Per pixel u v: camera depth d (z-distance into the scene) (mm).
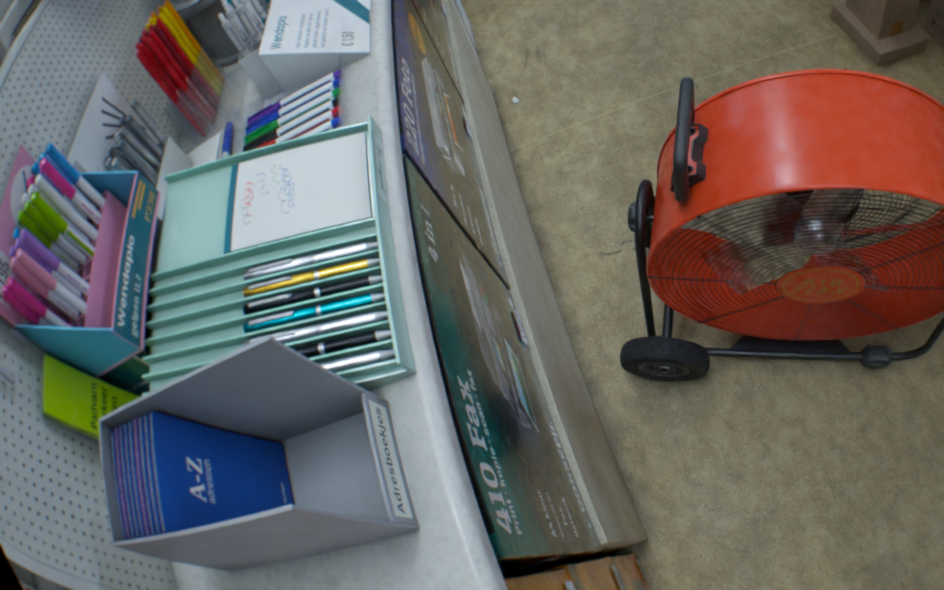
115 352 287
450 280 648
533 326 1017
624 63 1977
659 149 1772
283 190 436
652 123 1827
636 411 1376
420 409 375
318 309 380
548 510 616
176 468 243
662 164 1071
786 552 1175
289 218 422
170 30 472
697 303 1274
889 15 1791
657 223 997
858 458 1272
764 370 1406
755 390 1382
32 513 128
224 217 410
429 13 1154
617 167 1749
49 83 279
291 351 276
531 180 1751
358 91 551
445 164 851
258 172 440
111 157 381
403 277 433
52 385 221
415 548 324
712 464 1298
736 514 1232
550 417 881
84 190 302
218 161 431
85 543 186
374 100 540
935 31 1930
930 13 1908
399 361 368
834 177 786
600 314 1513
